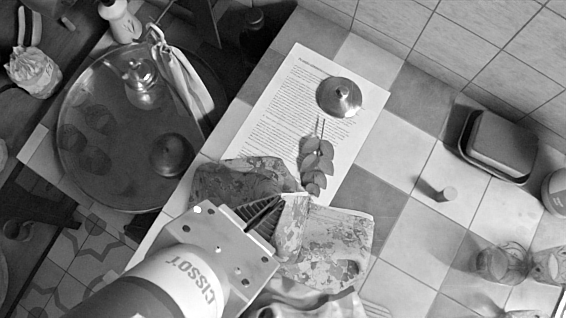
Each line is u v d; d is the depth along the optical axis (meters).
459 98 0.635
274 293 0.516
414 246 0.581
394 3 0.543
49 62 0.957
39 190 1.196
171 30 0.997
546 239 0.583
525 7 0.422
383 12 0.573
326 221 0.576
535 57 0.478
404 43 0.610
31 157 0.920
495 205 0.595
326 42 0.657
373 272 0.573
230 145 0.615
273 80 0.640
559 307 0.555
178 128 0.934
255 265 0.310
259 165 0.602
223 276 0.271
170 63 0.496
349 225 0.577
